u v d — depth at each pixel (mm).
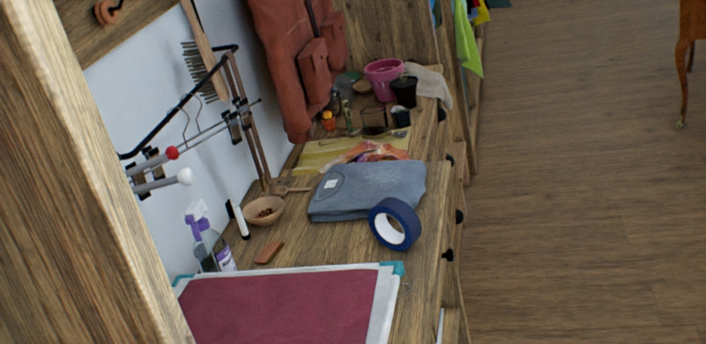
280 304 1241
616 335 2351
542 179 3333
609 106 3862
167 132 1560
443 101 2555
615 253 2732
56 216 525
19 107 481
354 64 2823
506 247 2917
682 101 3438
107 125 1345
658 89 3918
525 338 2428
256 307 1249
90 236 529
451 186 2725
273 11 1780
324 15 2274
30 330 597
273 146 2172
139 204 1425
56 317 583
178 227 1566
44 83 468
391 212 1471
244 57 2021
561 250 2821
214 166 1768
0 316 595
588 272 2666
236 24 1989
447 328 1959
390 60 2529
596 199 3088
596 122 3728
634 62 4319
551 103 4053
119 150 1375
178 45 1648
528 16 5557
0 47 459
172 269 1523
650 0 5274
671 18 4849
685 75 3352
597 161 3372
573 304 2528
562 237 2896
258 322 1209
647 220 2875
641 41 4595
